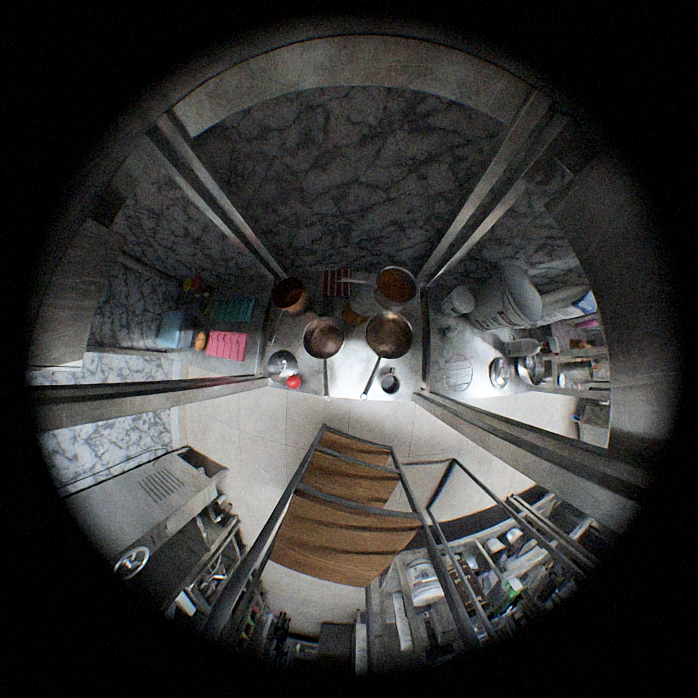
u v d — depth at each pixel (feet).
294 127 0.377
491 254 1.264
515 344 1.564
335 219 1.253
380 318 1.768
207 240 1.242
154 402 0.392
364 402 2.394
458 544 1.090
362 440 2.163
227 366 1.805
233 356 1.793
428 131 0.365
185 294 2.056
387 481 1.400
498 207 0.571
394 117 0.325
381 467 1.533
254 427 2.296
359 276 2.019
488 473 1.971
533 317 0.999
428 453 2.177
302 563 0.580
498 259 1.291
